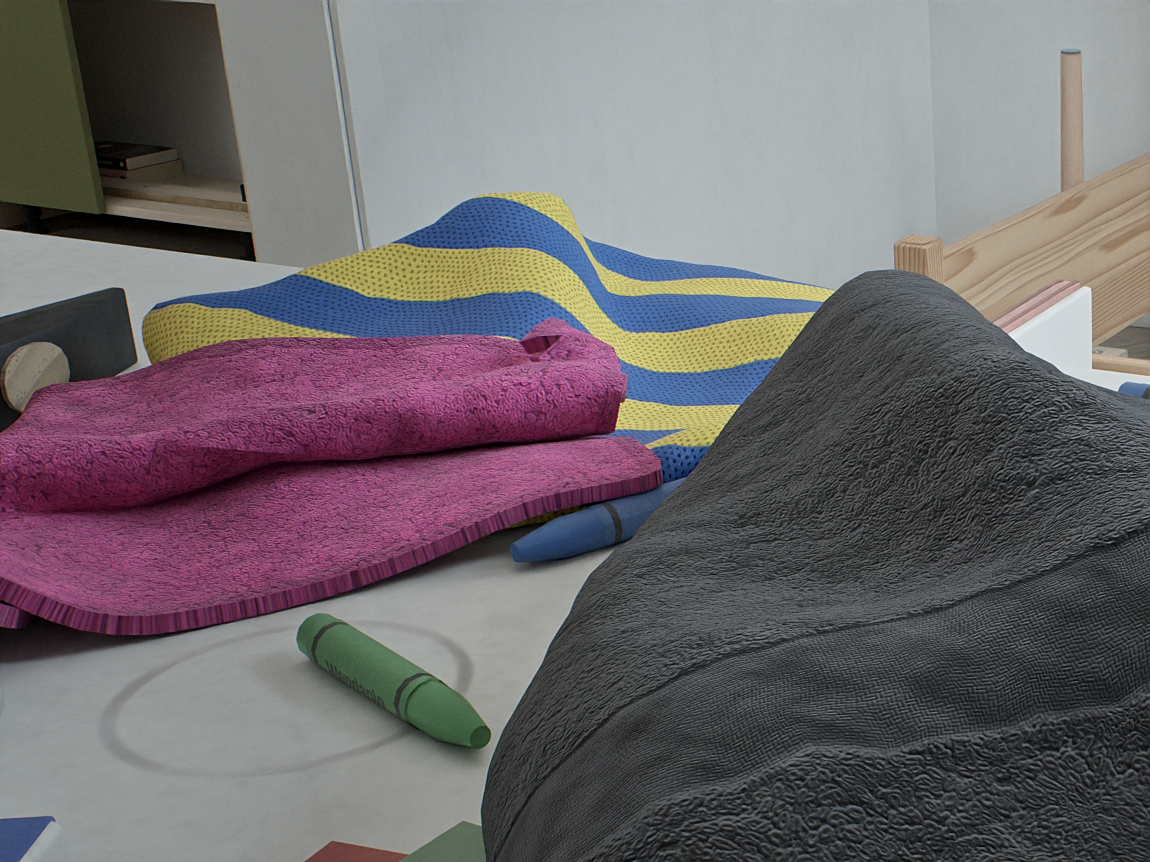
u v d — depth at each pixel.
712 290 0.608
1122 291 2.800
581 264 0.582
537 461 0.462
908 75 3.187
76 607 0.396
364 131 2.100
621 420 0.529
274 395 0.501
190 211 3.644
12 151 3.715
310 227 2.149
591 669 0.296
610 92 2.491
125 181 3.809
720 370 0.564
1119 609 0.283
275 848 0.329
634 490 0.458
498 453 0.471
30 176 3.718
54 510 0.449
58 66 3.592
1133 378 0.577
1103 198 2.690
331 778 0.352
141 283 0.679
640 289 0.609
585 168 2.466
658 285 0.616
